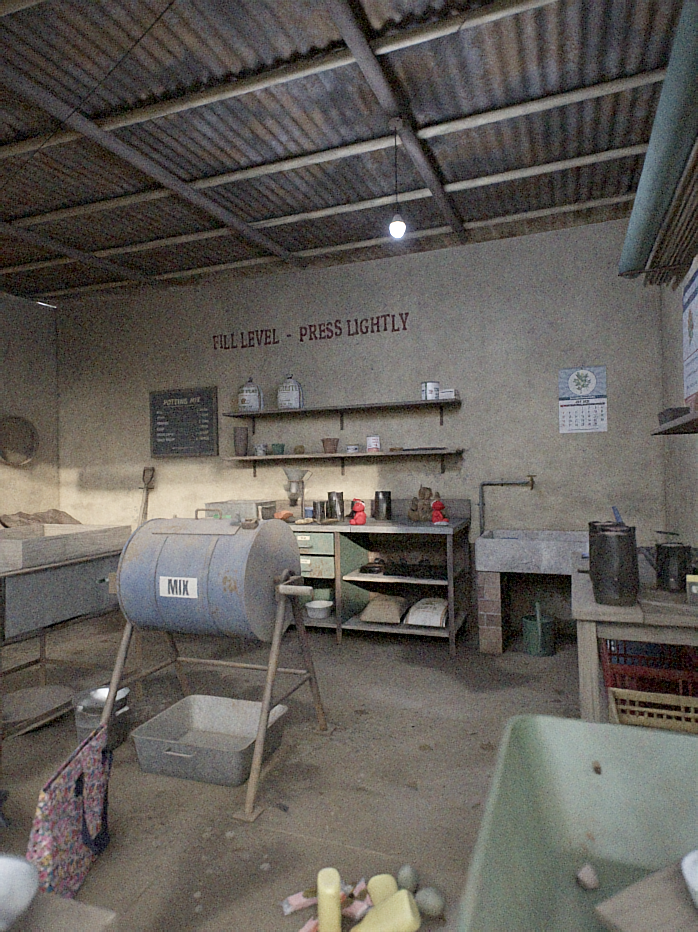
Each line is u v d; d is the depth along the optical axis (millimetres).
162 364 5263
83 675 3477
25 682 3395
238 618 2186
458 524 3829
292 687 2347
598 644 3797
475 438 4273
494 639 3677
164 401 5219
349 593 4117
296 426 4790
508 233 4421
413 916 1413
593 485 3993
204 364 5105
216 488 5065
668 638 1654
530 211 3972
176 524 2426
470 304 4285
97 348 5524
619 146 3179
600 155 3198
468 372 4290
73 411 5630
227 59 2335
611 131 3030
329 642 3990
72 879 1671
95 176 3288
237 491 4990
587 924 1064
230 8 2074
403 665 3496
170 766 2286
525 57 2431
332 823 1971
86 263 4792
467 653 3697
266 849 1849
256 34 2215
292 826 1961
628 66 2521
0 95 2539
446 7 2126
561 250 4064
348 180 3424
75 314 5616
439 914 1574
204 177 3339
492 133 2980
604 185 3684
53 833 1573
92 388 5547
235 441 4781
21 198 3550
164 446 5220
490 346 4234
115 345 5449
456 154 3189
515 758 1236
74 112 2557
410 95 2625
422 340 4413
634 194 3749
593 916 1082
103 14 2108
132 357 5380
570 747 1317
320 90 2574
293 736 2606
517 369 4168
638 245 2664
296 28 2190
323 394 4703
